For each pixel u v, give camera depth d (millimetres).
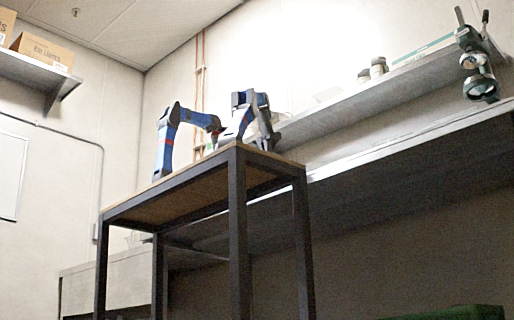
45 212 3354
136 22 3801
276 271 2731
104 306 1805
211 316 2996
